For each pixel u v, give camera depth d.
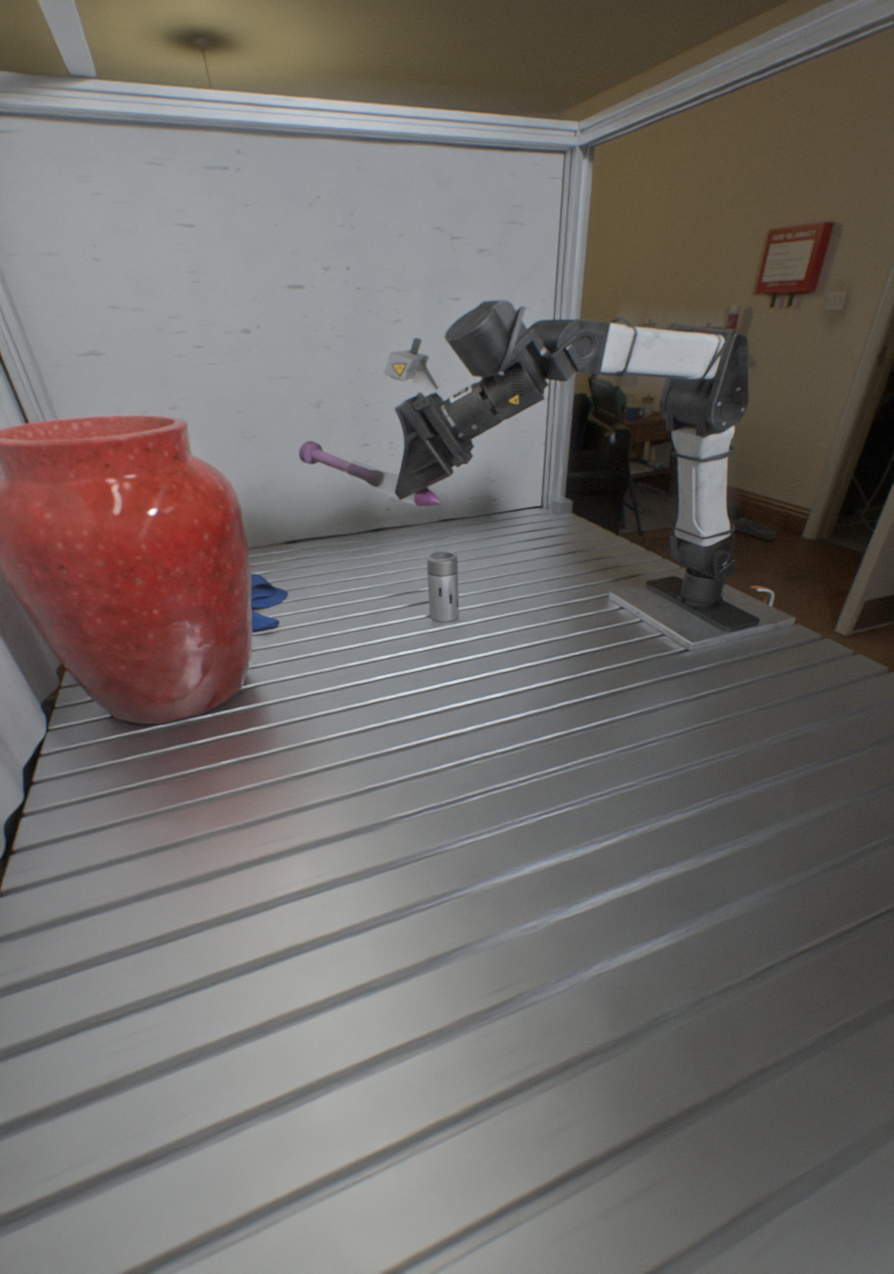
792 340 3.001
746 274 3.136
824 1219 0.339
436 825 0.604
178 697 0.725
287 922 0.511
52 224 0.948
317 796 0.644
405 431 0.650
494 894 0.531
